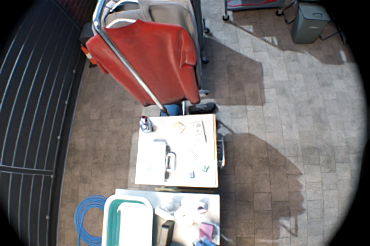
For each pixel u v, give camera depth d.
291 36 1.832
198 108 1.761
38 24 1.692
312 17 1.403
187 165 0.935
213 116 0.980
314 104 1.584
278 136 1.593
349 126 1.435
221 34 2.075
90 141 2.092
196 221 0.862
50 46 1.895
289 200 1.417
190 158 0.920
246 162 1.601
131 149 1.925
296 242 1.300
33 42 1.660
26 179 1.575
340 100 1.522
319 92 1.600
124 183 1.832
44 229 1.696
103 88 2.280
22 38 1.515
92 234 1.751
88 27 2.269
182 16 0.659
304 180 1.429
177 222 0.883
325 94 1.579
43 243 1.639
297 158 1.496
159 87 0.982
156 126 1.046
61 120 2.081
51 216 1.797
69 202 1.929
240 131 1.694
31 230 1.529
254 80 1.806
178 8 0.611
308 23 1.475
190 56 0.705
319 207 1.331
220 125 1.759
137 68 0.810
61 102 2.086
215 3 2.251
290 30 1.868
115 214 0.908
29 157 1.633
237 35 2.016
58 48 2.017
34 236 1.546
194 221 0.865
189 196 0.906
